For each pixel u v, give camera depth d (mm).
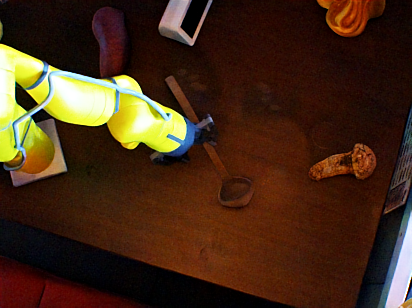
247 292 1759
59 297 2049
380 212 1776
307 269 1763
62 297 2049
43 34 1853
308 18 1843
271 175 1794
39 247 2525
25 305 2046
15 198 1801
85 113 1246
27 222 1792
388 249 1656
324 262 1764
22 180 1788
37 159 1689
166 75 1832
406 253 1452
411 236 1456
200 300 2491
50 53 1846
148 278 2504
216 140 1661
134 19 1852
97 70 1837
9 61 1091
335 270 1761
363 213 1777
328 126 1806
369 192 1783
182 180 1797
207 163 1801
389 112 1807
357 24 1803
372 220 1774
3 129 1184
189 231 1781
